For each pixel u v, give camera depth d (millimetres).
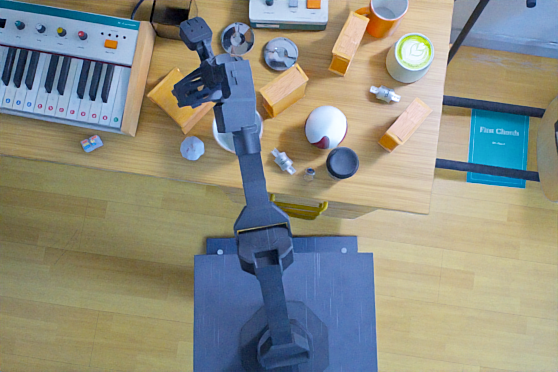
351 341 1222
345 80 1164
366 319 1227
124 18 1179
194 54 1170
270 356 1059
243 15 1180
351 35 1063
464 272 1851
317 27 1157
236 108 860
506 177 1882
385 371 1815
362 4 1182
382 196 1136
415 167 1143
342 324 1226
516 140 1896
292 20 1128
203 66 932
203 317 1228
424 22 1178
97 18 1112
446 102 1814
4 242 1863
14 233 1867
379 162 1144
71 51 1105
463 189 1883
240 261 900
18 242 1863
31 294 1844
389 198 1136
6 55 1122
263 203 915
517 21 1734
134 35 1108
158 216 1873
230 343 1221
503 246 1861
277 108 1100
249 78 864
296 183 1139
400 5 1126
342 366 1216
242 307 1230
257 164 899
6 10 1115
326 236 1865
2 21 1114
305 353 1082
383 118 1154
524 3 1616
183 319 1834
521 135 1898
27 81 1104
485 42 1889
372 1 1120
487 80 1925
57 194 1882
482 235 1865
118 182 1886
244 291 1234
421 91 1161
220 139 1080
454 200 1878
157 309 1838
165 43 1173
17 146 1148
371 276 1238
